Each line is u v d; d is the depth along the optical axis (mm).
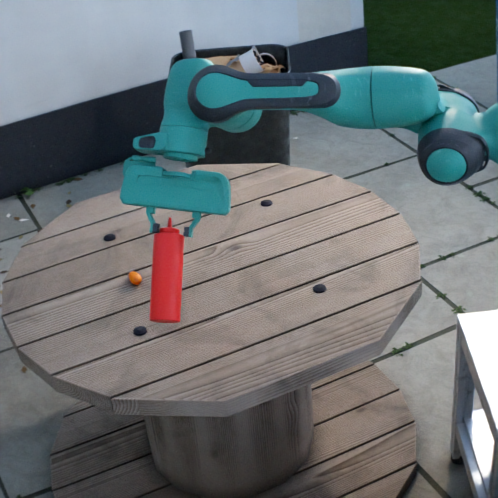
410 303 1990
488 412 1911
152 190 1821
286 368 1827
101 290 2083
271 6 3774
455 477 2304
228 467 2202
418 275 2040
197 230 2252
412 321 2823
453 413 2279
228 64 3238
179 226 2273
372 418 2445
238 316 1972
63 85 3532
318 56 3969
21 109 3497
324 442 2388
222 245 2192
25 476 2411
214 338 1919
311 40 3925
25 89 3469
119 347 1916
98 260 2180
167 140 1801
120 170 3722
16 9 3316
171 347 1905
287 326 1933
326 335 1900
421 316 2839
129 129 3731
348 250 2137
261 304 1999
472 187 3426
